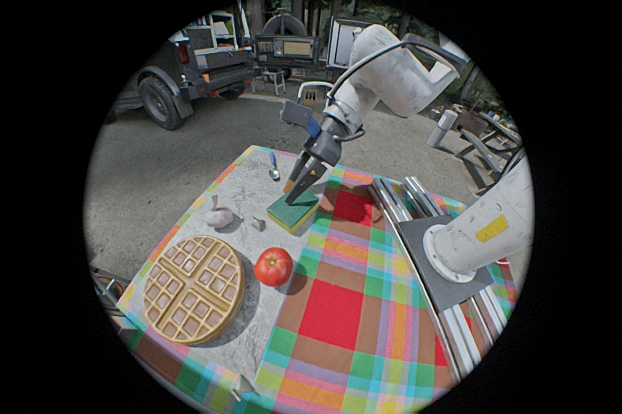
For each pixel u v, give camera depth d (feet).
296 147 6.006
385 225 1.143
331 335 0.708
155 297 0.617
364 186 1.390
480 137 10.894
